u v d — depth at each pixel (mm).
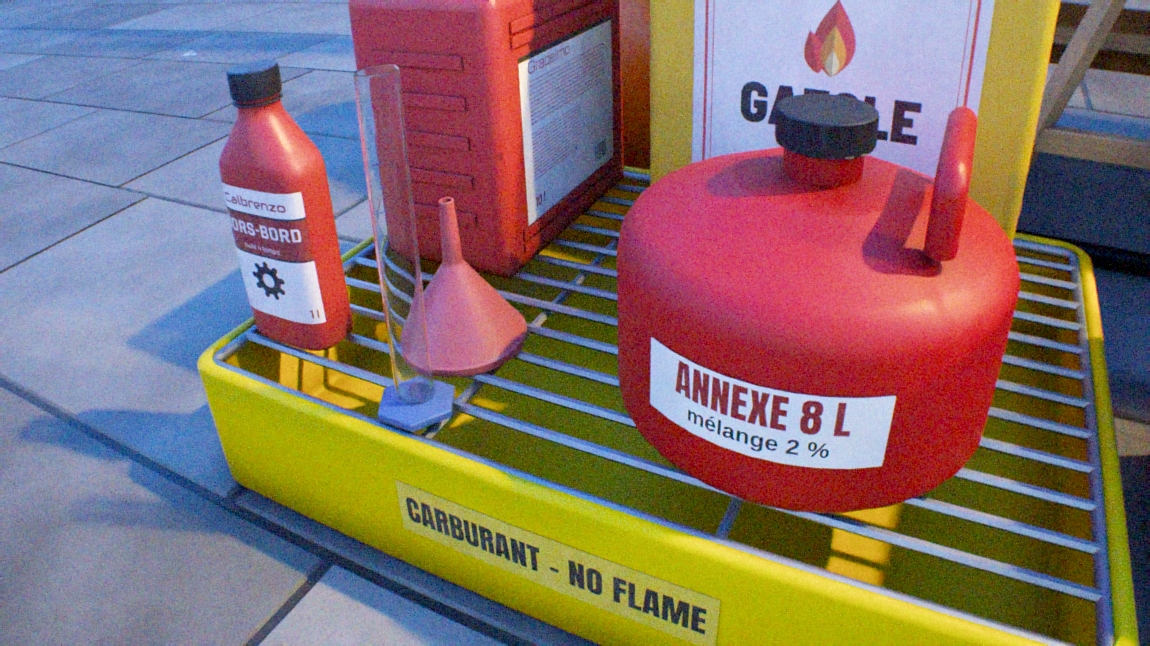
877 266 458
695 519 670
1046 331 849
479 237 786
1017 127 618
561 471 731
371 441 605
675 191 564
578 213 902
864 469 474
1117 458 532
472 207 774
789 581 467
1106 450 535
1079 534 539
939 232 443
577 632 588
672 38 731
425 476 591
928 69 633
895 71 647
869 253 464
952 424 476
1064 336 776
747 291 462
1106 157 856
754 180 530
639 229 542
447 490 585
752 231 491
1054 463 537
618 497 698
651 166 807
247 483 738
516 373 864
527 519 555
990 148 636
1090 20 809
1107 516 485
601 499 537
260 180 634
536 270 1058
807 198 501
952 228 439
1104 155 856
